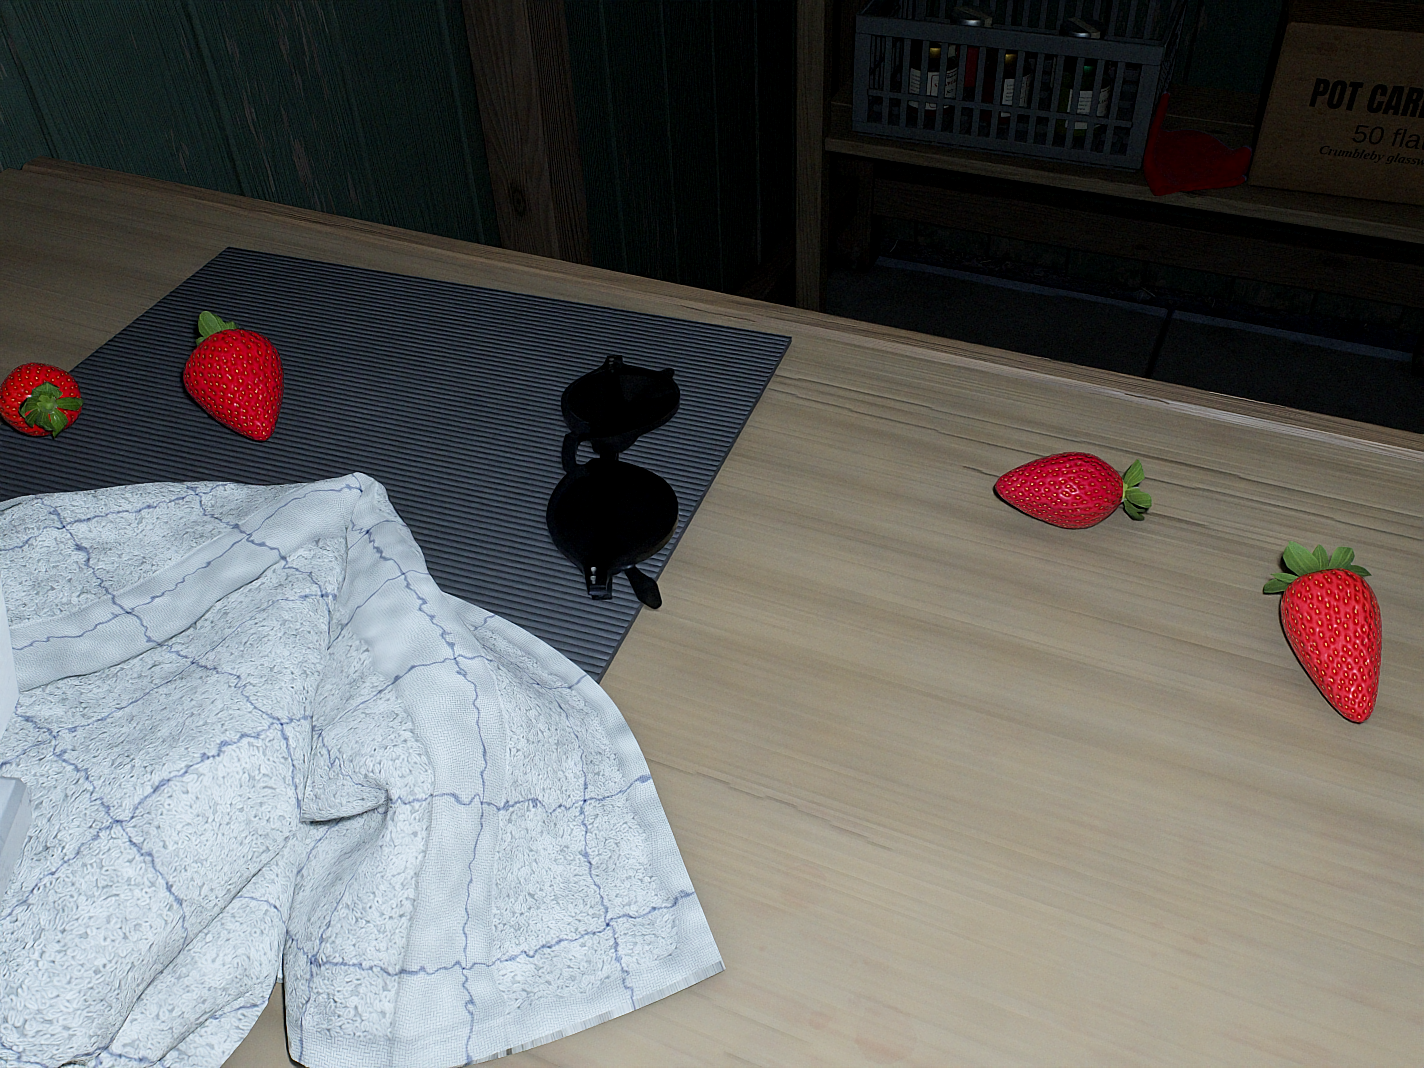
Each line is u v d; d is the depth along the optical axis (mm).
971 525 454
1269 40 1894
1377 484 463
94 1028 274
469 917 324
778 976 326
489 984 321
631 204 1568
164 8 867
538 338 551
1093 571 434
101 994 276
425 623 355
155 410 520
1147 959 326
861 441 493
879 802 366
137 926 285
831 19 1724
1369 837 351
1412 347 2119
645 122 1548
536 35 1159
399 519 418
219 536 392
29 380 489
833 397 516
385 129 1110
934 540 449
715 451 487
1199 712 386
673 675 405
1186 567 434
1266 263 2035
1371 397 2009
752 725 389
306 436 503
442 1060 305
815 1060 309
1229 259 2056
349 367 539
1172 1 1822
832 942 333
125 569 382
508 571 440
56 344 567
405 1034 304
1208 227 2055
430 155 1178
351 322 566
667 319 559
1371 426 490
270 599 359
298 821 318
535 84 1180
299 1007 305
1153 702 390
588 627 418
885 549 446
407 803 308
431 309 572
